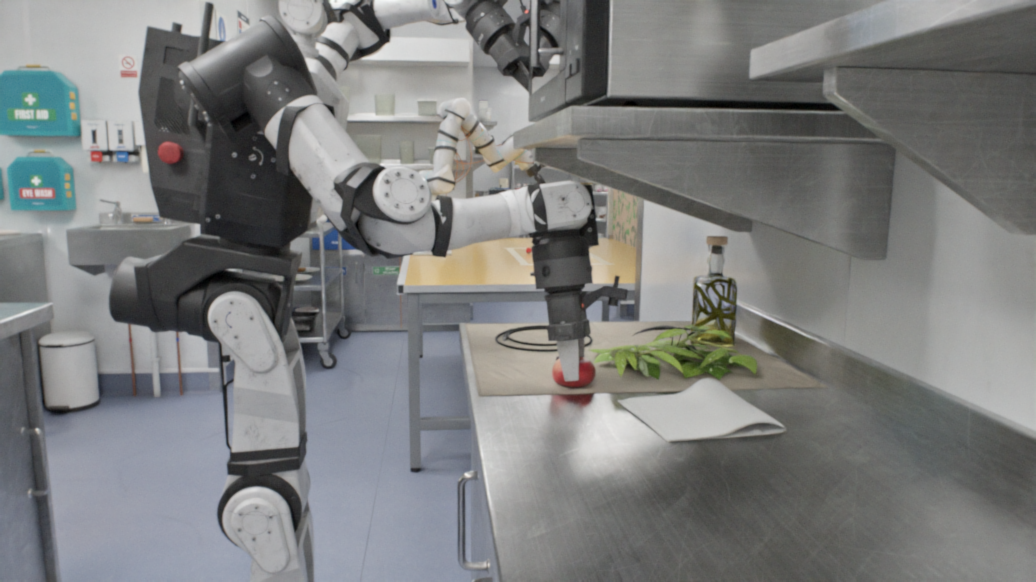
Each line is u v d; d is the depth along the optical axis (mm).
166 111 1122
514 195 1050
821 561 617
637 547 639
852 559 620
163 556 2313
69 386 3629
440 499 2743
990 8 455
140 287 1179
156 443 3261
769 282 1385
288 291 1252
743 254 1502
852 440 897
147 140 1116
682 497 738
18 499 1718
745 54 900
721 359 1222
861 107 698
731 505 721
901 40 549
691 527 676
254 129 1024
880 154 995
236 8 4373
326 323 4444
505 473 794
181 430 3427
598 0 873
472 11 1483
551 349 1320
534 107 1306
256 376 1217
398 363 4647
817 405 1031
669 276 1981
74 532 2454
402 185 959
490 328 1509
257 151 1119
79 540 2402
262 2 5041
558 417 974
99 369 3911
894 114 702
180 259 1183
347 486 2846
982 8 461
